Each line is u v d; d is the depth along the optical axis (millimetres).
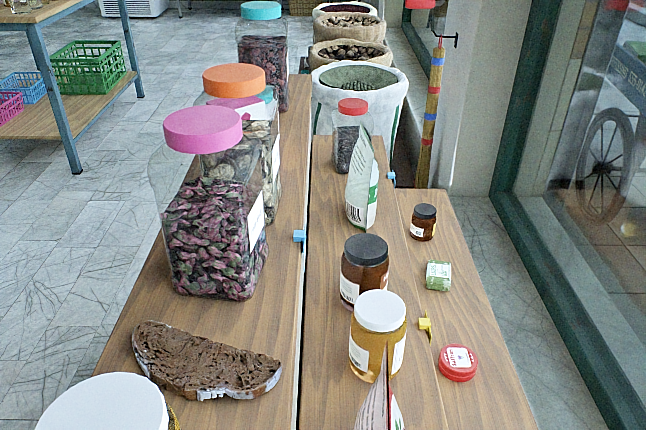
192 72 4024
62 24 5319
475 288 1177
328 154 1354
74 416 325
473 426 880
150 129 3107
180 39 4849
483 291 1169
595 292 1226
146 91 3660
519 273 1284
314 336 815
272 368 521
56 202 2403
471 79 1387
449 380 960
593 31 1309
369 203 1020
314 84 1952
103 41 3261
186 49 4564
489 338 1049
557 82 1390
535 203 1563
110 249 2101
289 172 902
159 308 615
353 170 1025
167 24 5343
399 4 3328
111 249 2101
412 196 1518
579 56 1350
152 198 2438
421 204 1322
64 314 1787
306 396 720
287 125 1074
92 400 335
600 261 2051
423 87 2432
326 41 2487
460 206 1546
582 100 1467
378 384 542
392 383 740
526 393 984
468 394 934
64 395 338
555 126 1464
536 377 1015
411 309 867
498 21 1301
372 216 1045
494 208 1538
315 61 2297
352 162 1038
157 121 3210
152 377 521
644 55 2182
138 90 3512
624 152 1946
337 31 2569
